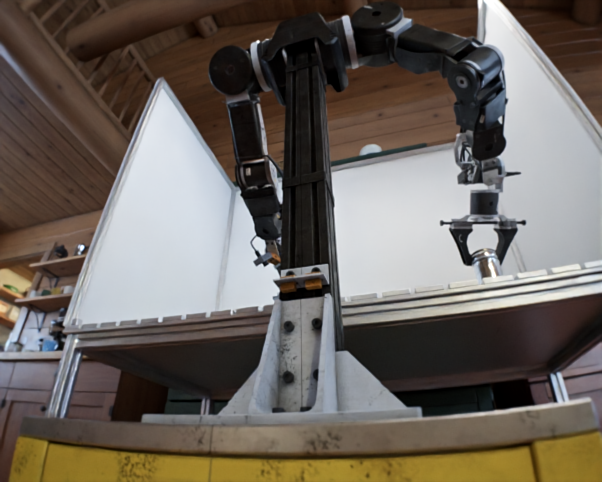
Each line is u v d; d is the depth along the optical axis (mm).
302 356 345
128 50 3078
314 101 575
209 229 1665
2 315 3833
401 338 815
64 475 206
